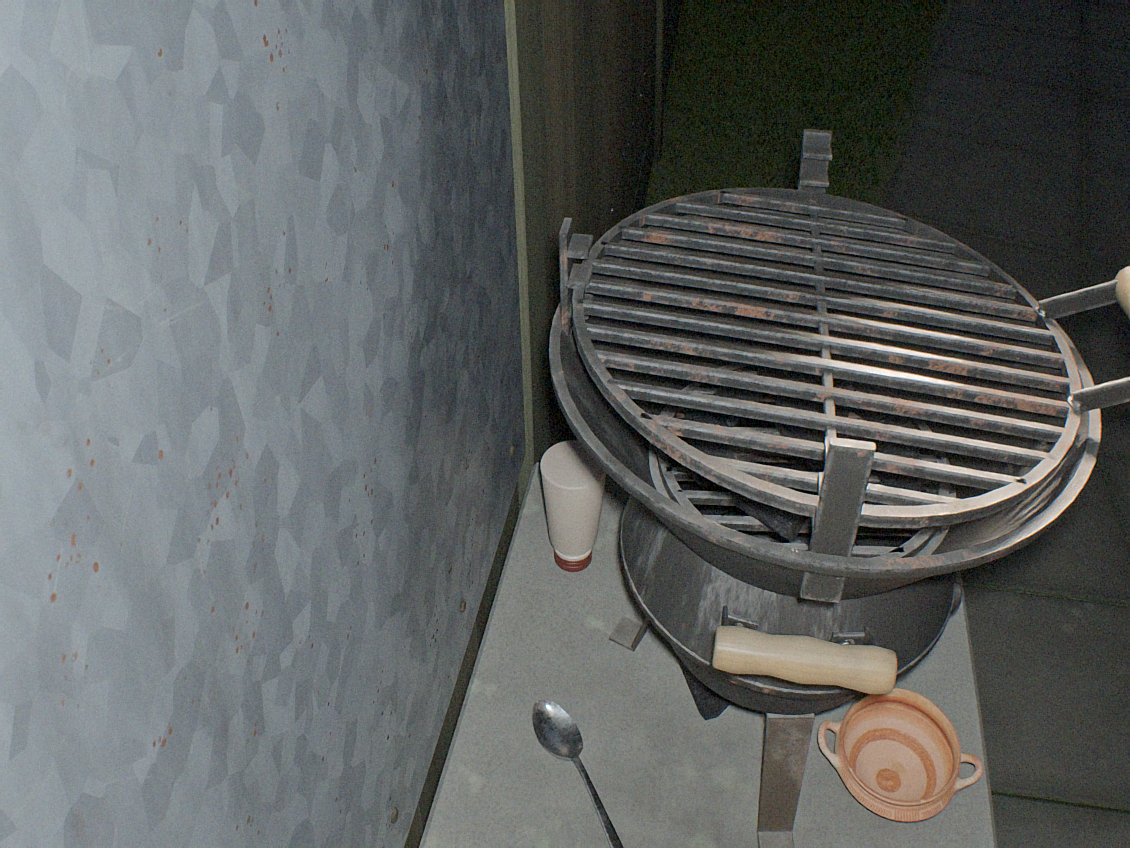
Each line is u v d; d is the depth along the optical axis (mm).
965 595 1438
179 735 357
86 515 290
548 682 819
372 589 563
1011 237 2225
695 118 2878
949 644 783
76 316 277
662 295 596
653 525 640
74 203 270
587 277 606
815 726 746
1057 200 2345
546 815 724
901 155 2616
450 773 763
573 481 837
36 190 253
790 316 574
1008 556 1482
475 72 677
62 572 281
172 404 334
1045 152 2562
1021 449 469
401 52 524
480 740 783
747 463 477
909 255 620
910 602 564
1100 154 2528
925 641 582
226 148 352
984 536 496
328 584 495
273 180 392
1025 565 1462
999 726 1255
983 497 446
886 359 541
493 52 723
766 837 678
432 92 585
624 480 513
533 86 892
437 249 626
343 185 464
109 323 293
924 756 692
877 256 628
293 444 437
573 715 790
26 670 267
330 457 482
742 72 3165
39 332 261
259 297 391
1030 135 2654
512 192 828
